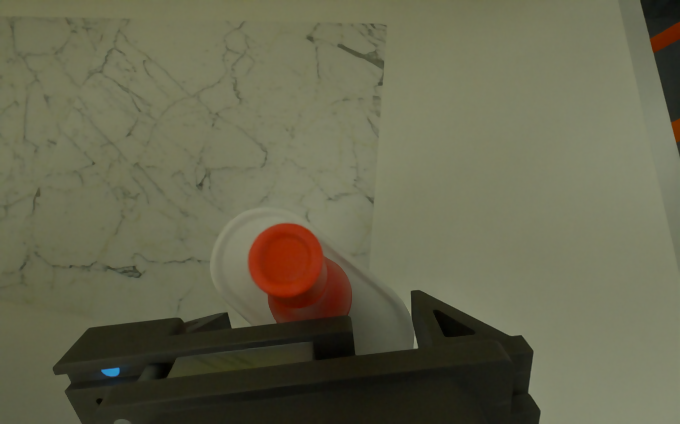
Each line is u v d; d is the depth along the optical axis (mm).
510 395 92
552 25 487
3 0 577
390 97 463
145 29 533
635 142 419
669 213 390
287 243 57
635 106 435
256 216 168
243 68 495
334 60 489
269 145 449
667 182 402
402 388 87
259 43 509
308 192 423
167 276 398
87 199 439
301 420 81
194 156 450
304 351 100
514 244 386
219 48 510
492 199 406
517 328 357
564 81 454
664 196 397
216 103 477
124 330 113
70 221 430
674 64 1457
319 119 457
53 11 560
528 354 121
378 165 430
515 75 462
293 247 57
